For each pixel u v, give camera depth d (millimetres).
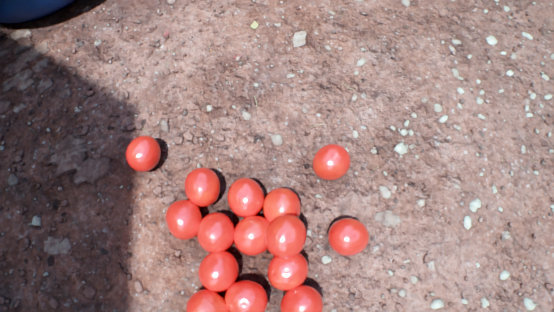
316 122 567
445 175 529
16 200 518
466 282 469
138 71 604
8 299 460
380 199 517
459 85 594
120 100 583
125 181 531
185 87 588
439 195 518
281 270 431
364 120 567
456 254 485
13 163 541
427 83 594
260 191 477
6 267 479
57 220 506
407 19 651
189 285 473
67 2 649
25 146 554
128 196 521
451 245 489
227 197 521
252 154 545
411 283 472
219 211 513
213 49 621
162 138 557
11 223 505
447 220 502
